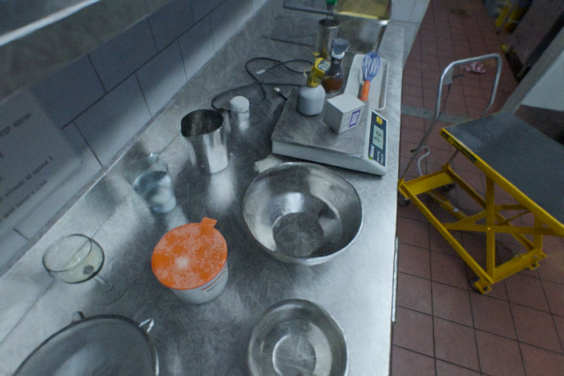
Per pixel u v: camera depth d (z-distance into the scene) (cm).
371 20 116.2
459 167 216.9
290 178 69.6
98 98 60.1
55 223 55.4
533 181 120.4
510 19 384.2
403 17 203.8
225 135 75.4
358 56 122.7
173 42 79.3
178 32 80.3
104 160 65.8
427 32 378.4
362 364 51.4
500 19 394.3
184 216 69.7
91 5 22.1
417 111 261.3
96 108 60.2
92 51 56.2
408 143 232.1
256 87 107.9
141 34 67.3
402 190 184.7
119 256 62.3
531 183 119.7
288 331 53.6
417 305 149.0
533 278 161.8
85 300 56.2
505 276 145.6
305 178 69.7
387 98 107.3
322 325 51.9
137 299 56.8
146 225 67.6
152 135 76.9
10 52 17.8
